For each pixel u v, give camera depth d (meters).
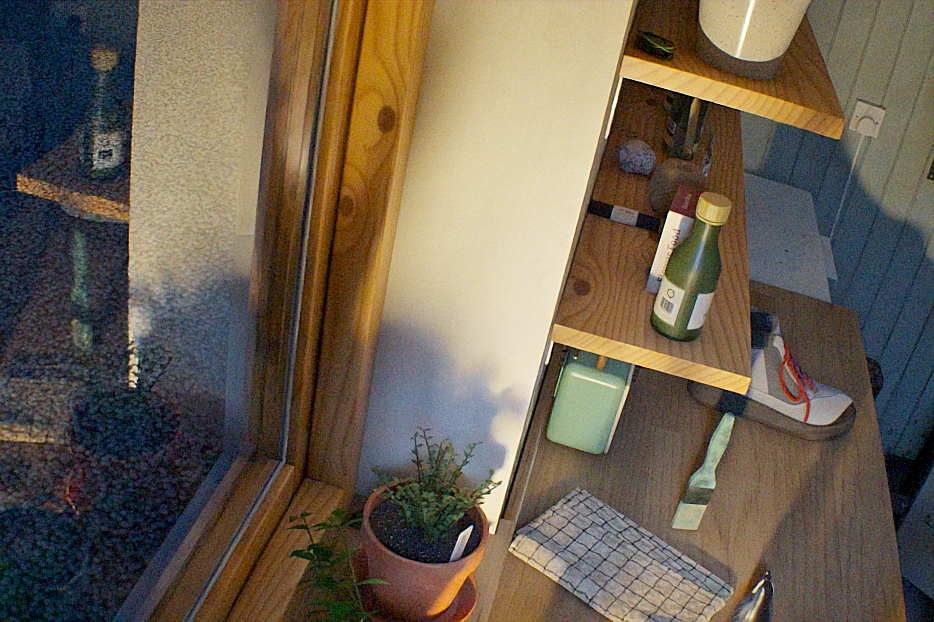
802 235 2.525
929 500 2.330
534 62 0.848
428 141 0.905
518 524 1.395
